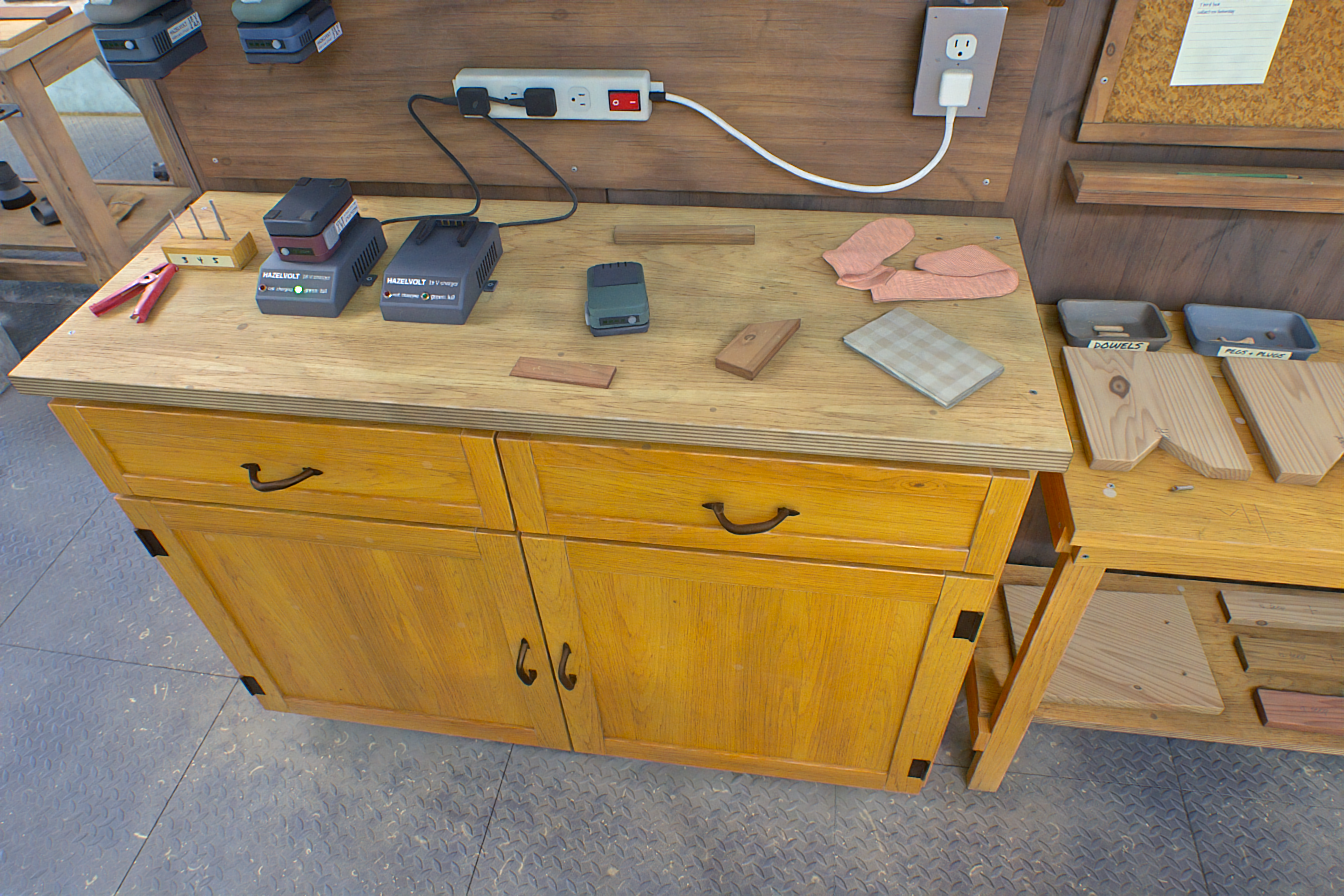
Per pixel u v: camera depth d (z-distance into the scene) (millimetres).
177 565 1292
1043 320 1264
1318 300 1221
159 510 1200
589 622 1236
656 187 1246
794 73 1105
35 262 2564
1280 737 1345
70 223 2407
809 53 1085
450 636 1322
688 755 1455
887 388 957
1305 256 1180
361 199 1336
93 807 1579
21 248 2619
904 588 1064
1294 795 1493
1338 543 947
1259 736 1348
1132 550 1030
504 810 1544
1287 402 1087
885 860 1452
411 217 1267
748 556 1072
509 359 1027
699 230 1184
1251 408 1082
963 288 1083
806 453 952
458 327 1078
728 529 988
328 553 1219
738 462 959
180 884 1473
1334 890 1379
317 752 1640
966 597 1058
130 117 3942
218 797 1584
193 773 1620
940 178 1170
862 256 1121
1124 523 982
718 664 1259
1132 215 1180
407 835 1519
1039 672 1259
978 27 996
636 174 1236
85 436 1110
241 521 1187
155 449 1117
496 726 1492
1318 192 1035
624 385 982
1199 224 1173
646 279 1137
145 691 1753
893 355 982
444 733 1543
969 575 1036
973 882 1419
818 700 1285
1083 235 1211
